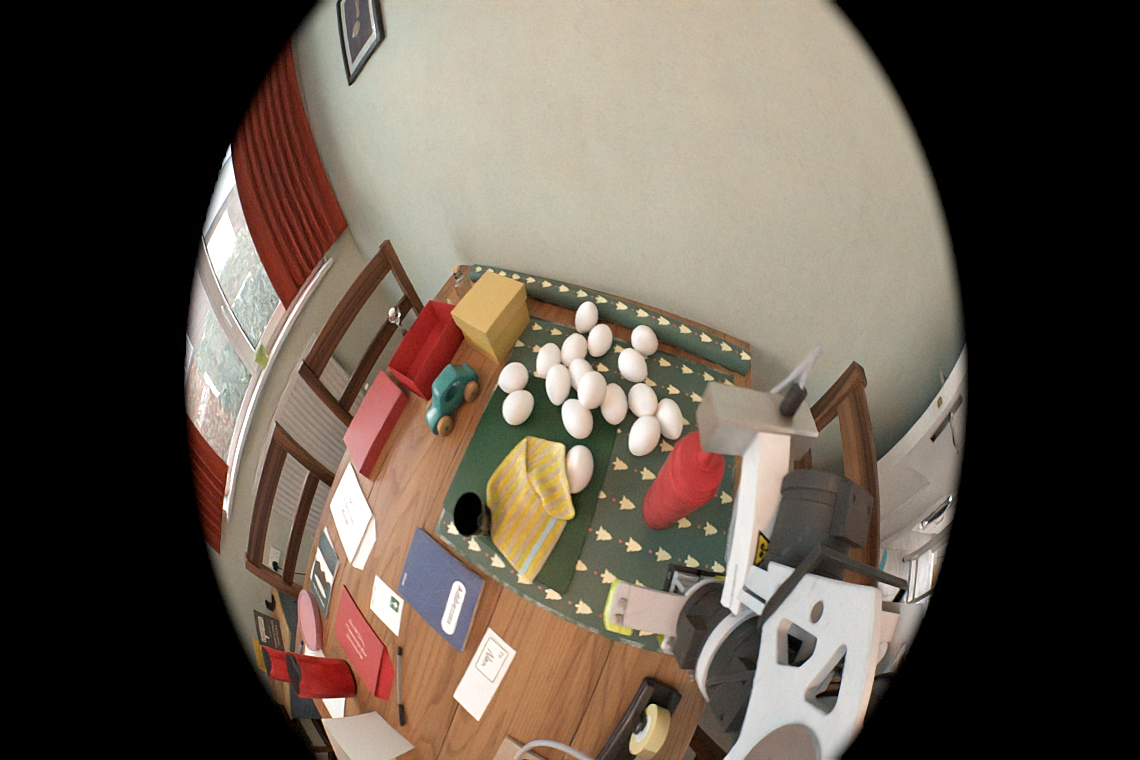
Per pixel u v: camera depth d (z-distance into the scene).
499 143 0.396
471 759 0.143
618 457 0.367
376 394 0.436
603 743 0.169
